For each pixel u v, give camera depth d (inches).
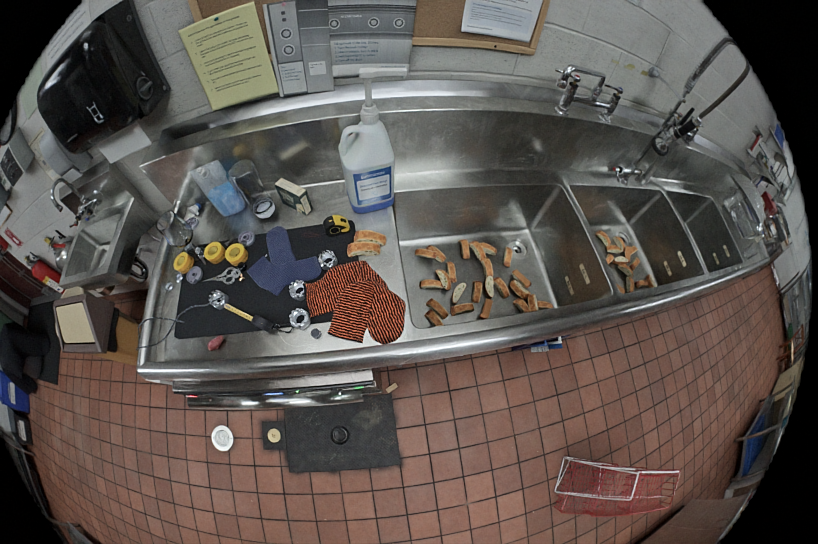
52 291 62.01
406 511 45.80
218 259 29.06
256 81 23.89
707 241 41.83
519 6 18.51
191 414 52.63
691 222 46.26
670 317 61.98
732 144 29.20
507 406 54.62
